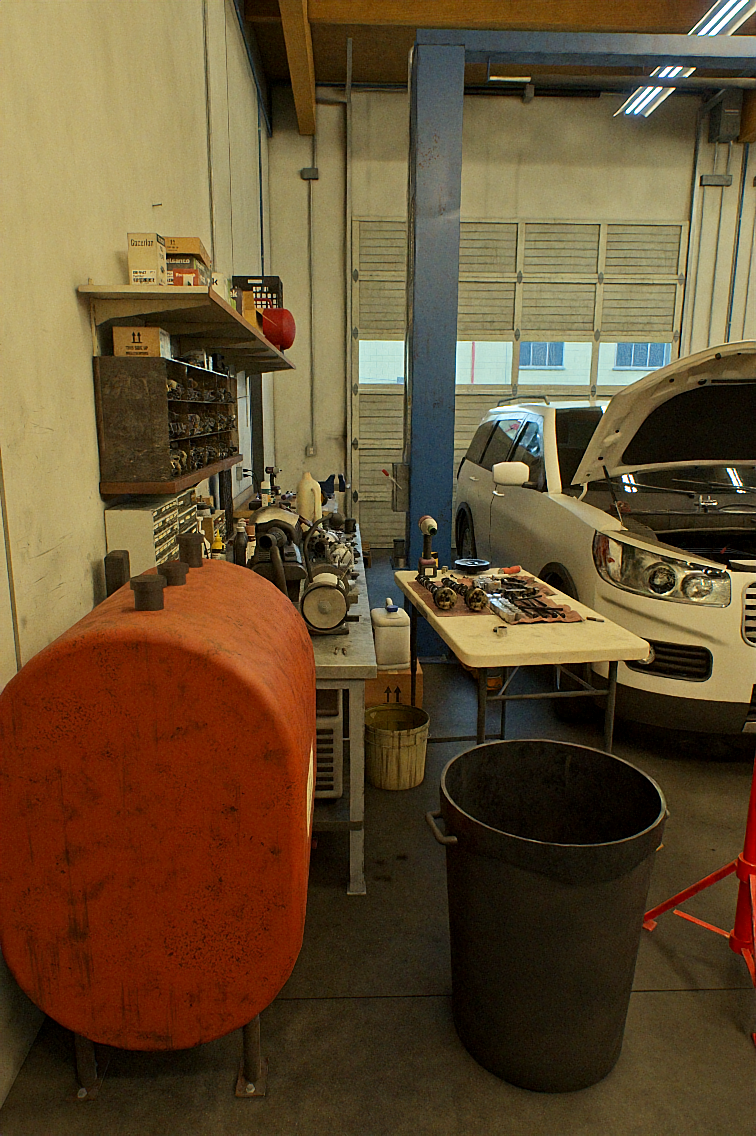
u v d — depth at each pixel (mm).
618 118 8119
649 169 8237
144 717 1543
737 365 3367
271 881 1632
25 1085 1828
